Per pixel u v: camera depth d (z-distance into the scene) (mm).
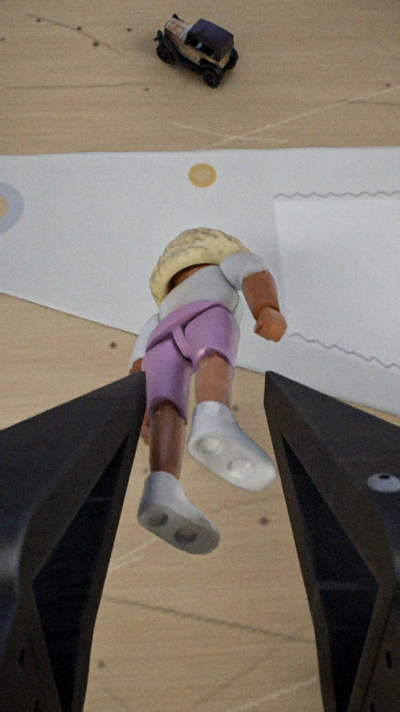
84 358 321
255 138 374
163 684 268
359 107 386
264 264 175
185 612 279
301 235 351
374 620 77
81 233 346
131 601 280
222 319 157
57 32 400
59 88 383
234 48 379
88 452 98
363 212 358
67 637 100
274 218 354
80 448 94
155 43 399
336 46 403
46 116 375
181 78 389
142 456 304
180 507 125
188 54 377
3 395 312
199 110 381
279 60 397
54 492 82
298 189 362
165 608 279
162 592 282
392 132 380
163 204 355
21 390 313
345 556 109
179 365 162
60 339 324
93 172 360
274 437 136
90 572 107
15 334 324
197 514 127
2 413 309
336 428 102
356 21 412
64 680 99
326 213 356
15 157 363
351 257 347
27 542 73
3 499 76
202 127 376
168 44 378
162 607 279
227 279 188
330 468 93
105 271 338
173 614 279
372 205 360
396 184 365
